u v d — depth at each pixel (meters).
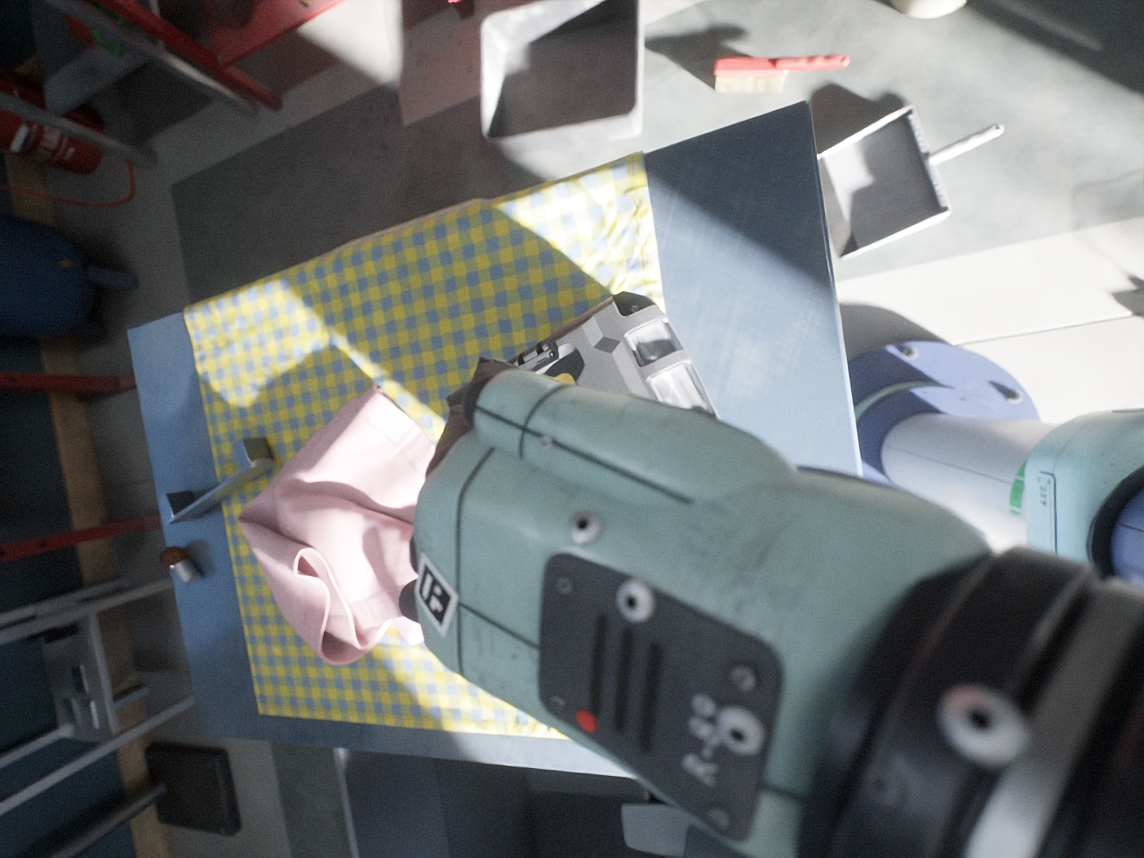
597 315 0.262
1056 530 0.424
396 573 0.379
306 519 0.404
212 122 1.708
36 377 1.688
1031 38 0.978
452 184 1.424
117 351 1.971
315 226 1.597
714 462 0.077
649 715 0.073
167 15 1.739
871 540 0.063
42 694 1.814
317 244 1.600
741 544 0.069
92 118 1.864
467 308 0.383
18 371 1.877
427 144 1.440
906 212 1.069
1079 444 0.410
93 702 1.709
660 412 0.087
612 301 0.259
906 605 0.057
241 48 1.368
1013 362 1.031
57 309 1.677
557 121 1.305
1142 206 0.945
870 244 1.095
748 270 0.316
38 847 1.745
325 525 0.401
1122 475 0.384
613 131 1.216
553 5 1.187
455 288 0.385
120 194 1.893
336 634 0.429
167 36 1.274
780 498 0.070
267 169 1.644
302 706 0.476
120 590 2.076
